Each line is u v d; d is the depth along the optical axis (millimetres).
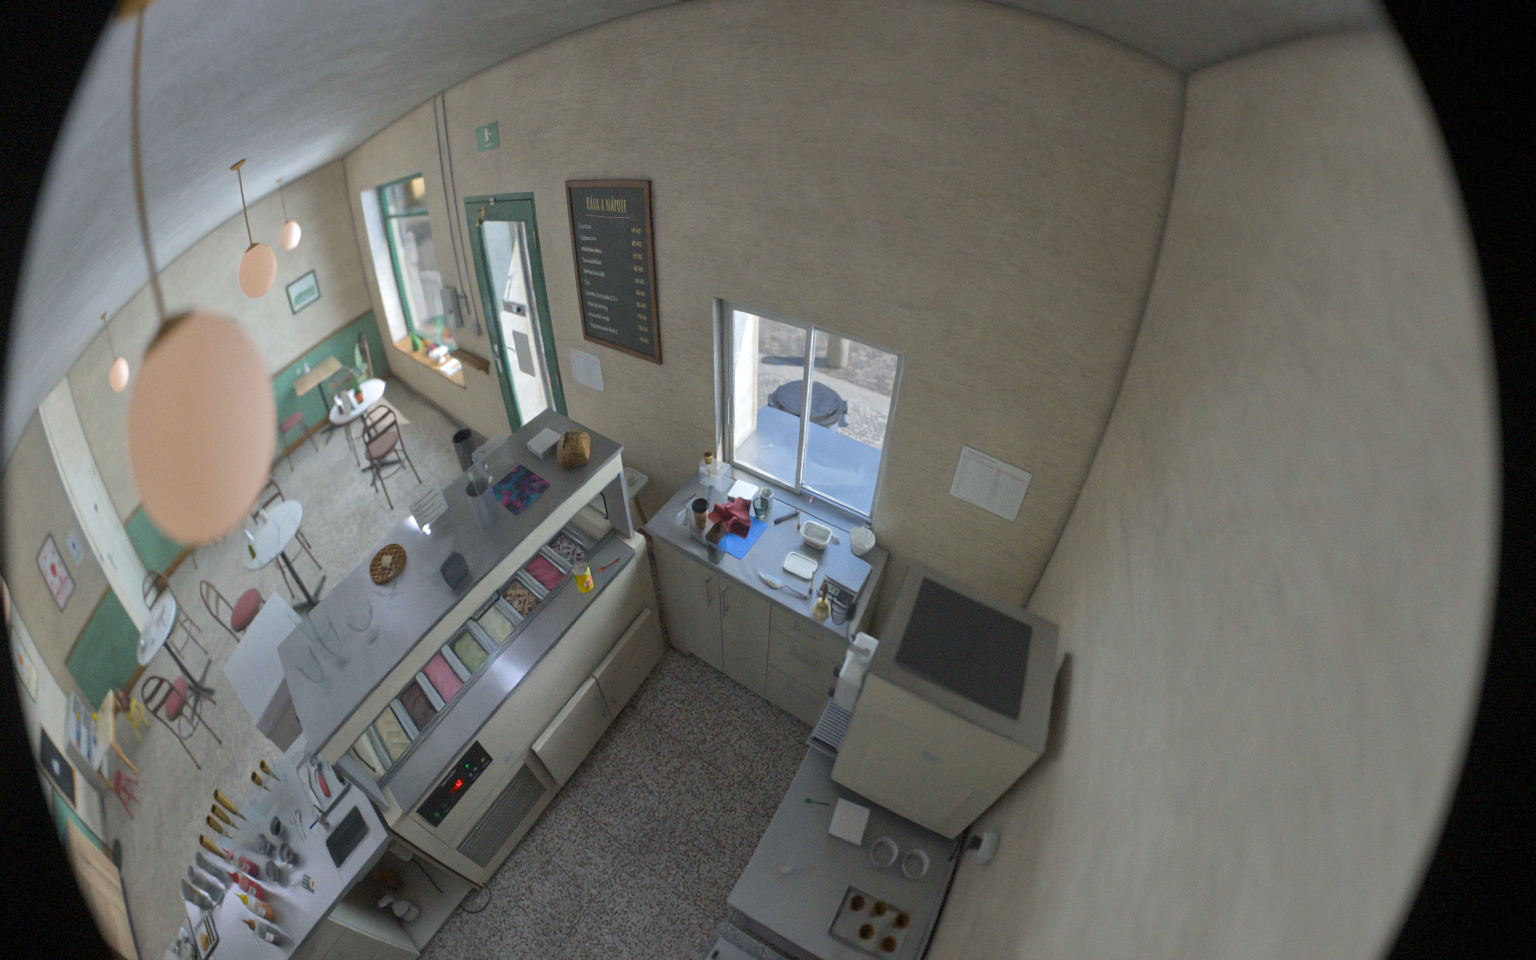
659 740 2437
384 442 3583
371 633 1232
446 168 2651
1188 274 769
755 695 2654
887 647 1148
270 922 665
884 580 2288
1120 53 772
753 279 1891
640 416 2717
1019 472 1634
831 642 1963
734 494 2396
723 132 1619
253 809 953
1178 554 653
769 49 1357
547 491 1759
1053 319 1315
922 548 2068
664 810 2159
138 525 1989
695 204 1851
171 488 217
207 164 687
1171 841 369
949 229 1381
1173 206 871
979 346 1515
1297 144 248
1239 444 491
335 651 1155
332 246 4067
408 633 1256
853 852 1364
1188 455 691
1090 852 572
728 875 1934
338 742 986
